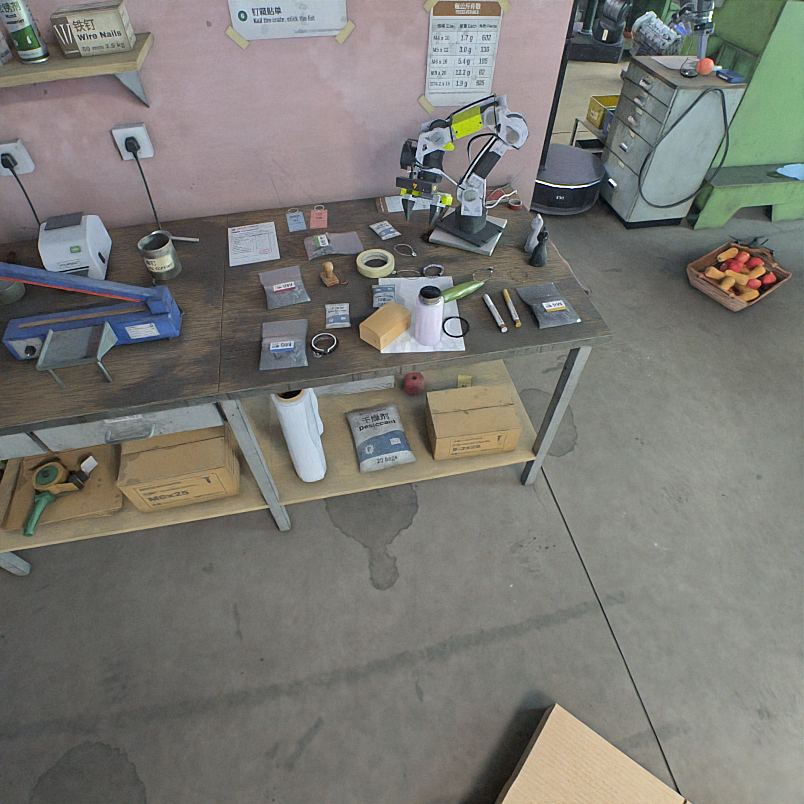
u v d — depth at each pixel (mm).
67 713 1420
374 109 1450
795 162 3178
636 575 1699
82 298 1335
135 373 1158
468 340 1229
